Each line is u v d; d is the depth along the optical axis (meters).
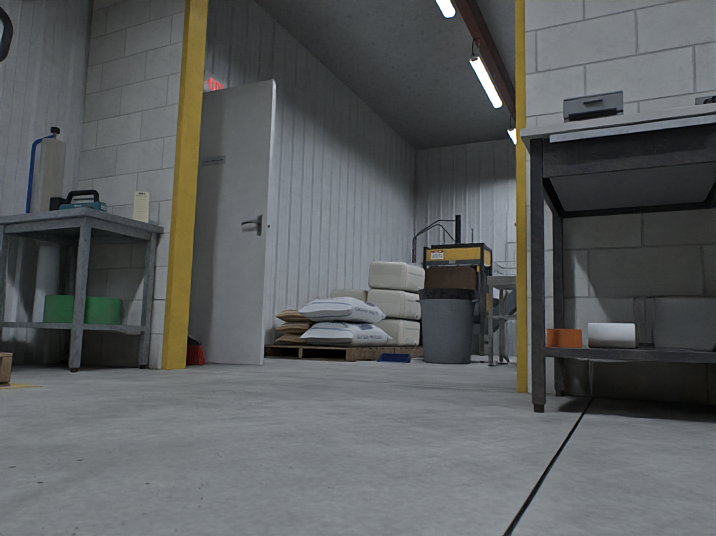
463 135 9.226
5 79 3.353
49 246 3.321
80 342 2.865
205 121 4.350
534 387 1.719
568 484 0.845
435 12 5.785
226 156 4.228
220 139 4.270
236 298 4.043
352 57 6.759
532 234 1.774
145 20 3.655
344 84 7.484
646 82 2.303
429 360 5.168
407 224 9.517
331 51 6.630
